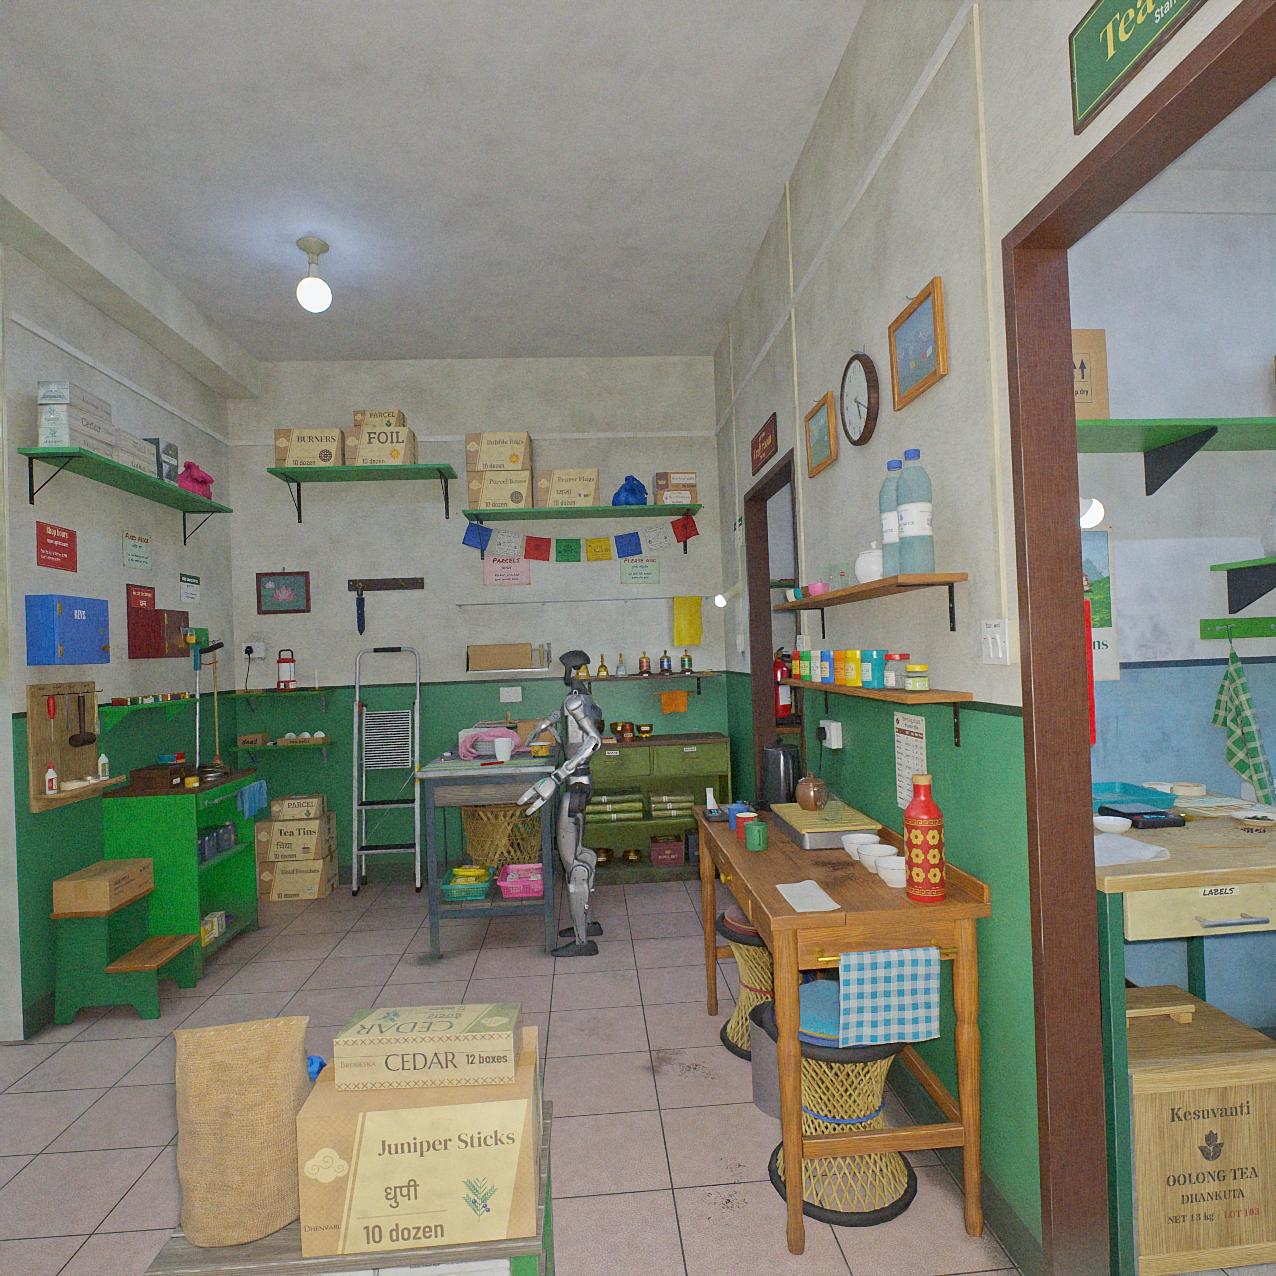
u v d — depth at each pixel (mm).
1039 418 1521
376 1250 1218
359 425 4508
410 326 4290
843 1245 1724
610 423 4845
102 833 3335
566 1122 2224
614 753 4473
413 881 4712
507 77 2460
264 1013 2990
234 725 4636
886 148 2088
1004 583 1603
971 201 1681
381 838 4717
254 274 3643
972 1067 1727
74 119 2558
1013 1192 1655
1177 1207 1607
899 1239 1735
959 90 1711
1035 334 1523
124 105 2505
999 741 1654
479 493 4514
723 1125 2182
